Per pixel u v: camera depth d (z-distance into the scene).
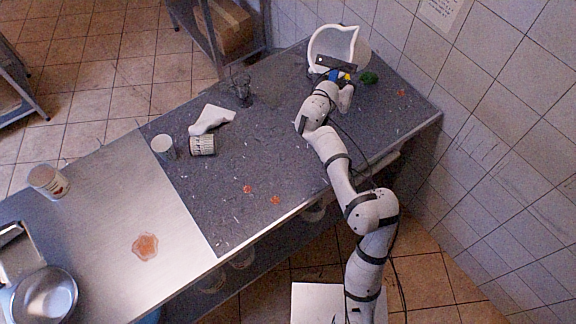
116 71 2.905
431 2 1.337
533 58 1.123
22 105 2.552
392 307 2.055
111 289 1.242
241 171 1.450
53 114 2.710
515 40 1.142
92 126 2.655
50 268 1.205
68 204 1.391
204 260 1.288
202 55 2.977
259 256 1.962
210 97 1.626
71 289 1.231
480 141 1.498
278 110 1.589
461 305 2.055
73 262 1.286
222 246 1.308
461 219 1.894
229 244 1.311
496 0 1.125
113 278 1.259
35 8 3.286
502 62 1.223
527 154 1.332
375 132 1.532
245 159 1.475
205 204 1.384
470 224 1.851
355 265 0.898
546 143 1.241
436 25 1.374
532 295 1.722
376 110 1.586
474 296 2.077
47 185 1.310
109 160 1.482
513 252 1.681
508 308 1.949
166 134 1.535
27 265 1.150
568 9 0.966
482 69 1.306
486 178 1.581
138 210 1.378
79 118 2.690
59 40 3.082
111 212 1.375
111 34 3.107
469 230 1.884
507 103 1.291
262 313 2.046
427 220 2.191
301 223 2.048
